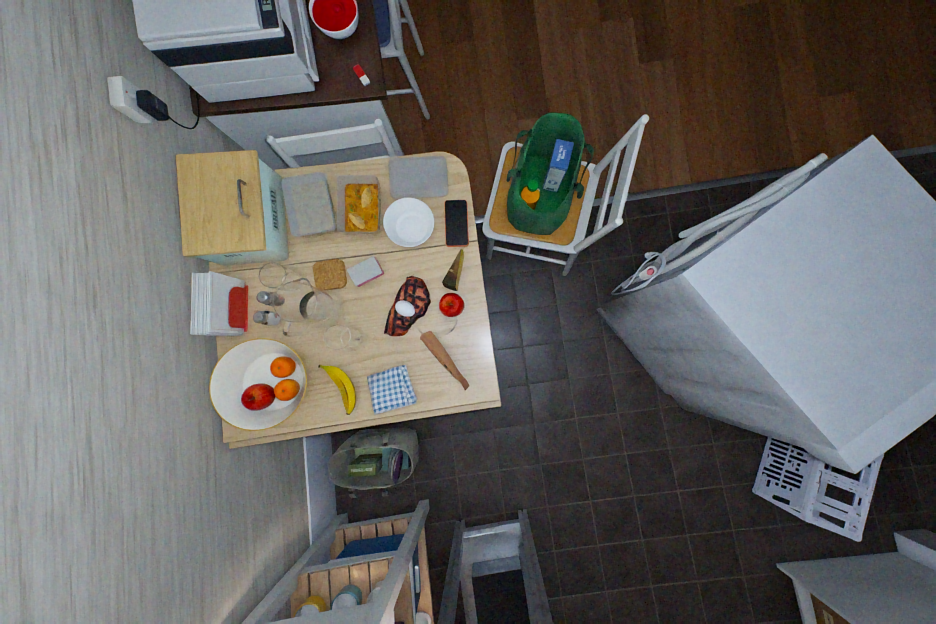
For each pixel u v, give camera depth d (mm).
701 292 1080
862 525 1592
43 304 793
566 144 1333
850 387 1059
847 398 1057
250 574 1261
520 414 1912
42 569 738
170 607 979
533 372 1929
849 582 1696
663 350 1573
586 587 1848
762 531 1869
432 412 1199
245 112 1282
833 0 2085
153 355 1008
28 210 794
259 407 1111
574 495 1881
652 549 1862
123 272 964
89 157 932
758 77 2053
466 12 2087
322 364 1189
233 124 1350
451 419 1910
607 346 1940
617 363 1933
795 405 1065
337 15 1234
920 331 1071
